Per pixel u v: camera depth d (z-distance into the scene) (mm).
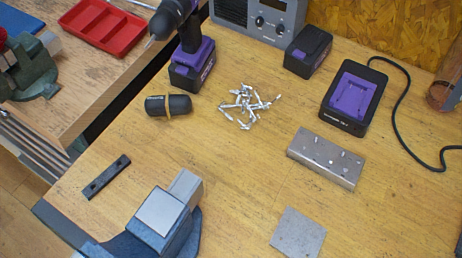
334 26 904
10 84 743
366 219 638
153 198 557
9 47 693
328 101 738
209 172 691
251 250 607
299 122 759
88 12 929
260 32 881
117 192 669
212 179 683
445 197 662
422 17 770
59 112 749
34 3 953
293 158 701
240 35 915
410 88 811
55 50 811
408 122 758
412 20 786
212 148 722
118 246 508
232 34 917
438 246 611
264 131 746
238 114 771
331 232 625
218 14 917
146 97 799
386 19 818
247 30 899
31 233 1505
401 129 748
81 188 674
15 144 1200
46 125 730
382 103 787
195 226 614
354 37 893
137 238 534
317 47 811
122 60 835
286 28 833
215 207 651
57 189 673
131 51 852
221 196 663
